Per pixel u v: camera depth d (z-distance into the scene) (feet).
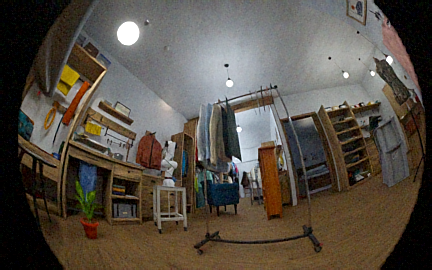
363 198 1.940
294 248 1.661
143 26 3.443
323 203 4.313
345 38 2.850
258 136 17.851
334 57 4.802
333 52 4.454
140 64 5.744
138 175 4.457
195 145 10.300
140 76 6.642
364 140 4.230
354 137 4.938
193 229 4.146
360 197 2.215
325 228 1.893
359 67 4.284
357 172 4.358
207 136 3.156
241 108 10.460
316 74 6.869
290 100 9.308
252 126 14.898
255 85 8.708
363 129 5.138
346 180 4.388
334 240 1.123
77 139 2.367
